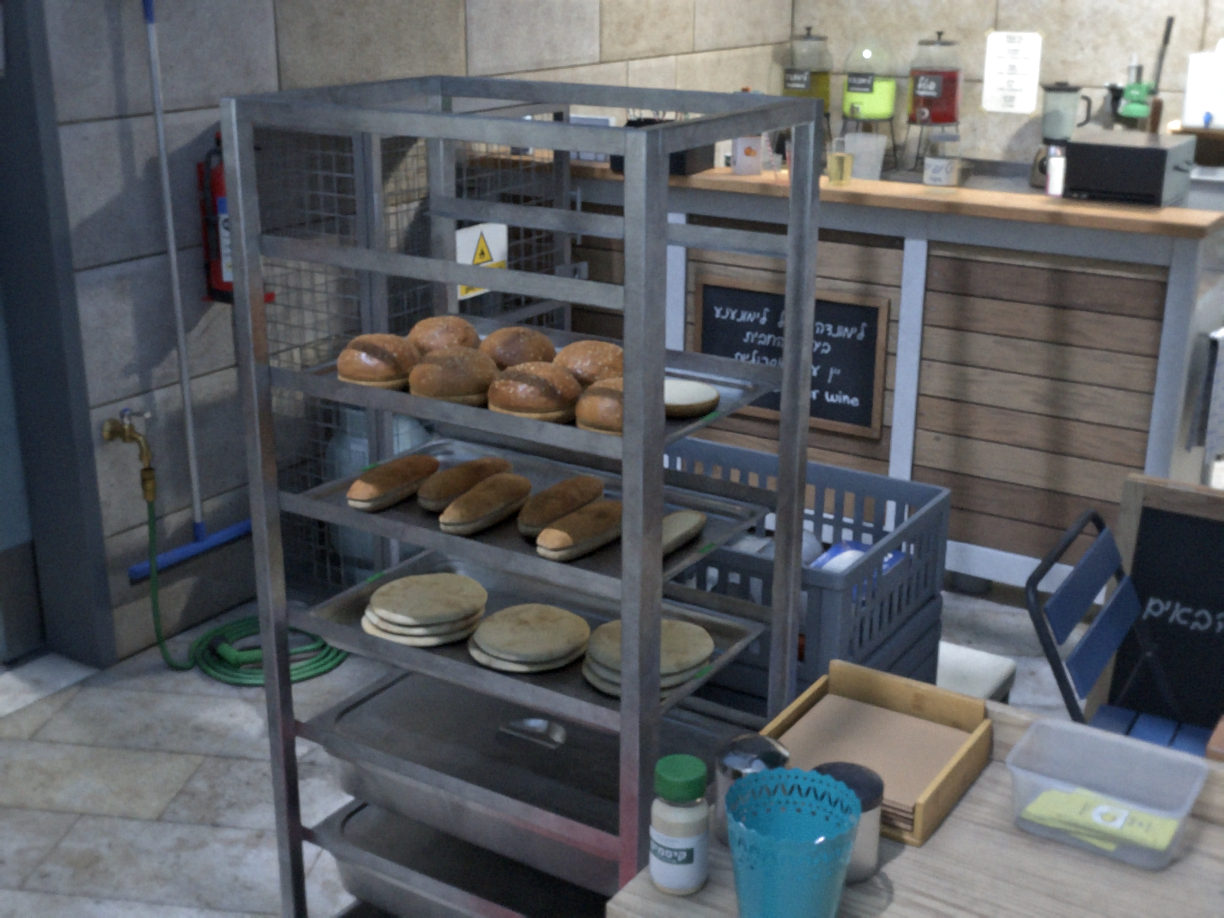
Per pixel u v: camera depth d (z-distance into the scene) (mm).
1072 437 3842
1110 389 3756
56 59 3312
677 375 1889
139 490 3729
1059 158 5320
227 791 3201
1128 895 1355
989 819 1472
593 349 1822
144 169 3566
